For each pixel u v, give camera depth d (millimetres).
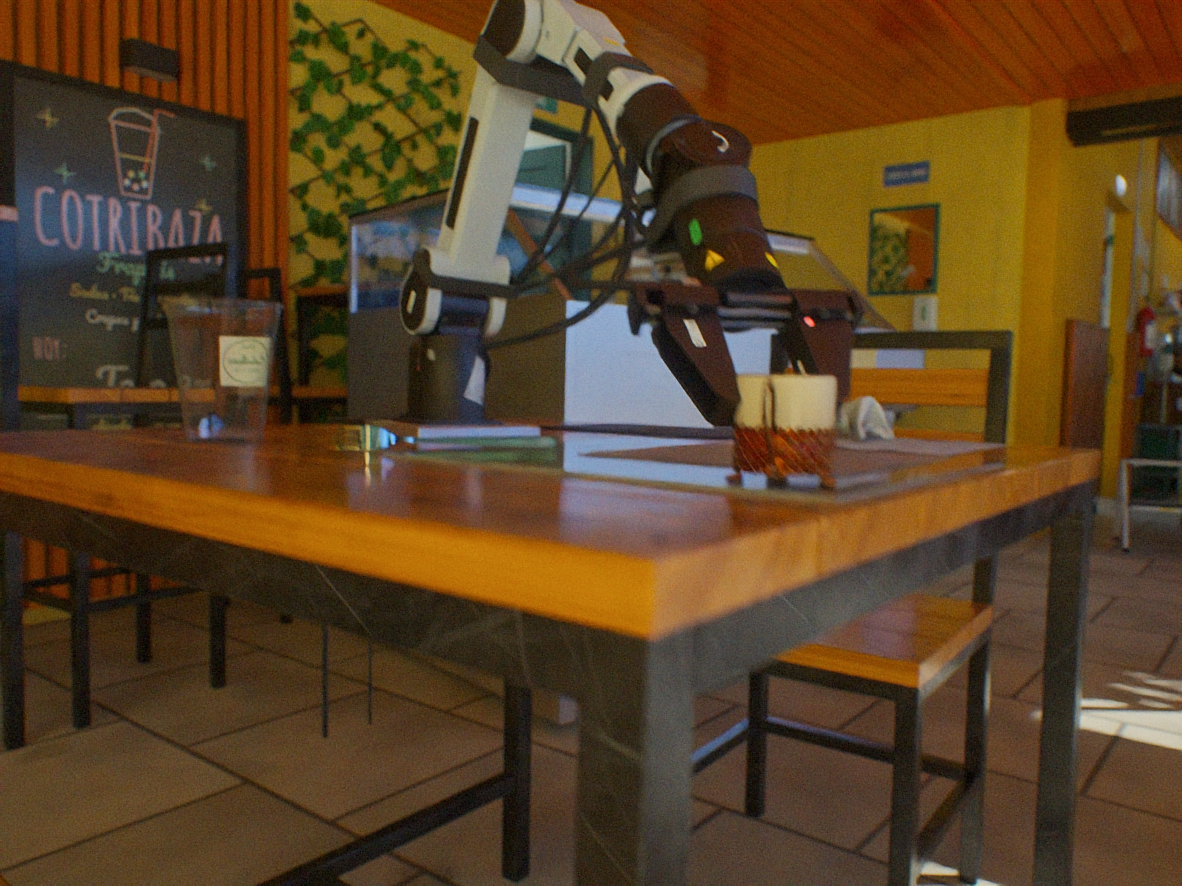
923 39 3970
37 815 1618
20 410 2094
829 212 5527
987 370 1453
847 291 596
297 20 3435
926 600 1431
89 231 2845
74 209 2807
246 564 475
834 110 5021
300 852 1511
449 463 641
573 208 2342
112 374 2924
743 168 622
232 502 473
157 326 2407
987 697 1439
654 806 328
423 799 1709
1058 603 937
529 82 808
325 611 435
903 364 2606
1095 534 5021
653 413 2126
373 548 404
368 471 578
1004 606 3317
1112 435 6699
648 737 323
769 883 1446
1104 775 1877
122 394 2043
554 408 1988
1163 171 7525
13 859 1471
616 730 329
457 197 899
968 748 1445
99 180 2859
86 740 1950
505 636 362
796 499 480
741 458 519
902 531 499
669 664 330
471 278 936
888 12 3691
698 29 3909
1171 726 2160
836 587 444
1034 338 4854
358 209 3666
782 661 1218
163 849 1511
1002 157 4917
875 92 4699
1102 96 4723
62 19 2797
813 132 5467
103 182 2869
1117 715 2226
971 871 1450
